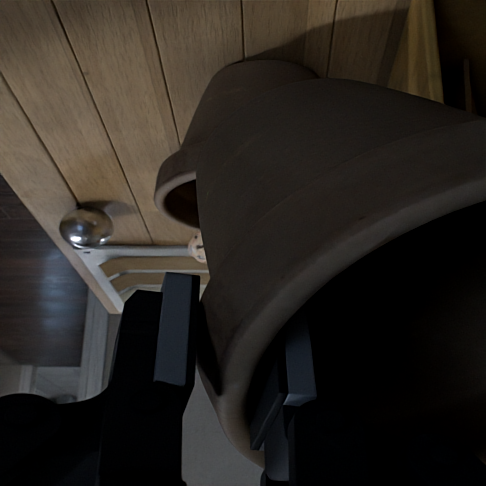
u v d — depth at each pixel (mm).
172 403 140
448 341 231
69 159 608
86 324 2644
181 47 460
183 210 488
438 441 145
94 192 670
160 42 455
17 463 124
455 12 414
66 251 822
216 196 200
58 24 439
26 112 537
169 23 438
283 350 158
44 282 3813
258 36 449
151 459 130
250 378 156
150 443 132
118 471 127
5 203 2840
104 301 1015
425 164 146
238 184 191
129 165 617
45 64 479
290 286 143
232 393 158
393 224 139
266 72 460
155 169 624
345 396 156
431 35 378
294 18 432
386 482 141
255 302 148
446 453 141
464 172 141
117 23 438
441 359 228
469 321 232
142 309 166
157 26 440
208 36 449
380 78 491
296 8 423
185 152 431
